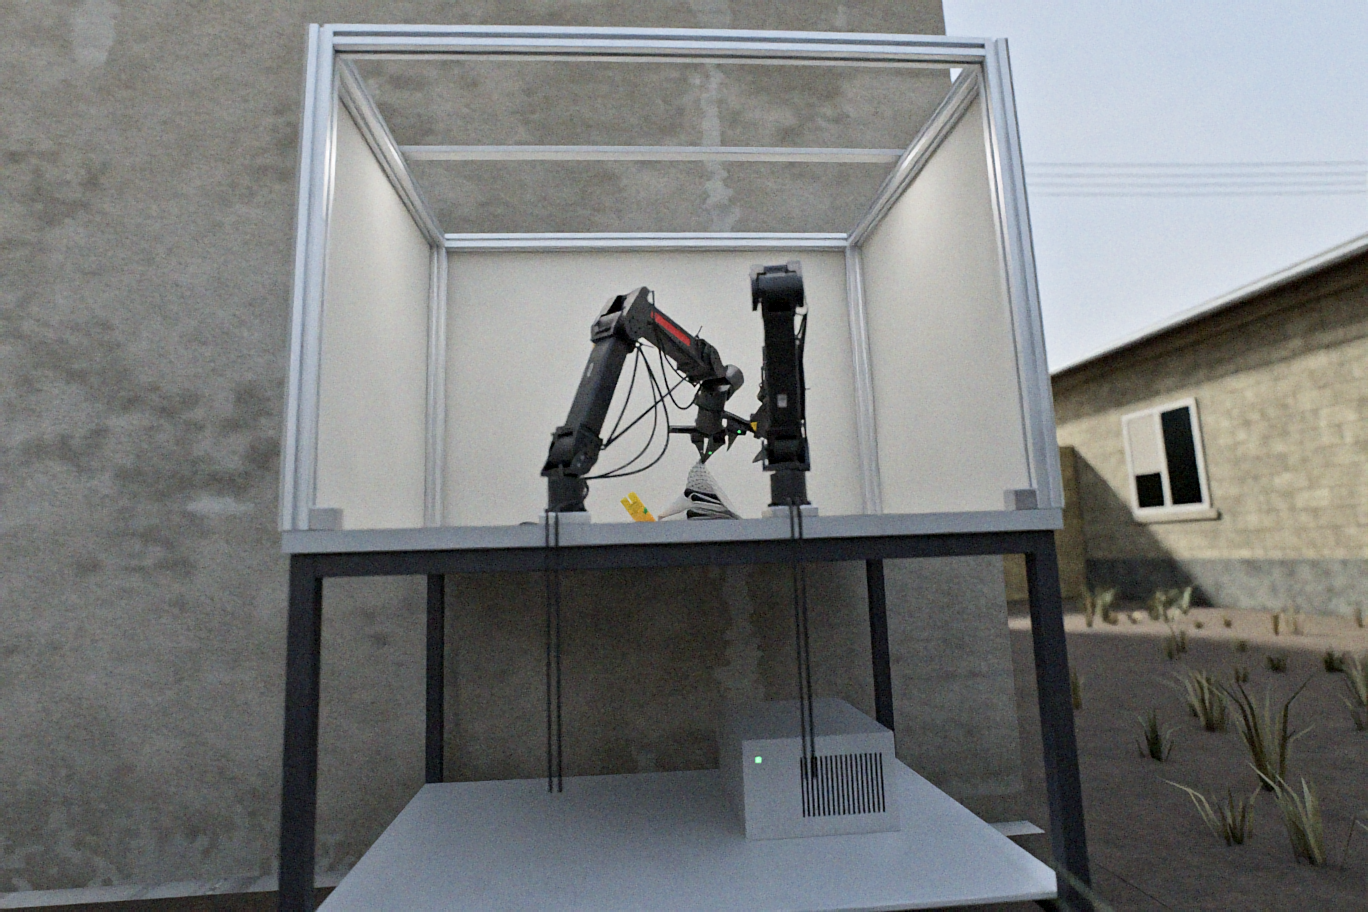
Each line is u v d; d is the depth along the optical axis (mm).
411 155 1675
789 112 2346
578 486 1189
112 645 1909
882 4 2445
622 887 1230
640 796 1703
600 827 1512
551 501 1182
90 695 1886
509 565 1143
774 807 1425
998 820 2065
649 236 2126
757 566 2110
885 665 1977
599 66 2306
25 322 2014
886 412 1999
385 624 1986
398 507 1726
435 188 2190
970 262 1503
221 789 1882
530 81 2275
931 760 2073
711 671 2052
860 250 2166
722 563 1166
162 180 2113
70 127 2111
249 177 2140
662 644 2050
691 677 2044
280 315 2087
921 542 1194
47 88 2122
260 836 1874
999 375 1400
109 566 1938
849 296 2168
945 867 1261
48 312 2024
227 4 2217
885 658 1980
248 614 1955
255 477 2011
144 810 1857
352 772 1920
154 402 2015
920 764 2068
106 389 2008
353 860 1887
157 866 1840
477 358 2076
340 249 1384
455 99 2241
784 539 1180
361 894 1228
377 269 1603
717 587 2089
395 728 1947
